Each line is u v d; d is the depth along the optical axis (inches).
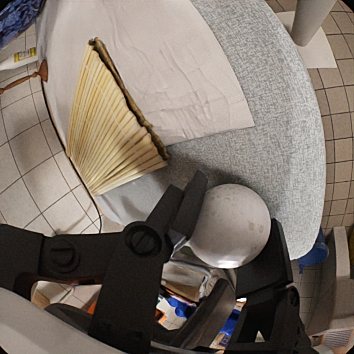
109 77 2.82
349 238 21.91
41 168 14.53
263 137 2.24
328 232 27.95
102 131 4.39
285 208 2.59
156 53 2.32
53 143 15.94
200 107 2.59
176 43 1.99
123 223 10.38
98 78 2.97
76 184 18.43
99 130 4.58
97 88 3.29
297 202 2.35
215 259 2.07
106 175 6.45
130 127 3.38
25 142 12.52
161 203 2.12
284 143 2.04
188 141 3.26
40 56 6.21
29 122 12.73
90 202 19.77
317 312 14.24
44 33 4.07
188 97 2.60
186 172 3.81
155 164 3.75
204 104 2.51
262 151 2.38
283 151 2.12
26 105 11.89
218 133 2.68
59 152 16.67
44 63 5.55
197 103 2.57
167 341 3.87
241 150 2.64
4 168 9.96
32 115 12.97
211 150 3.04
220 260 2.03
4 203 9.64
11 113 10.07
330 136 19.44
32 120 13.08
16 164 11.51
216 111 2.45
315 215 2.20
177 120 3.05
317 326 9.18
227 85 2.06
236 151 2.71
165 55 2.27
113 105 3.28
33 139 13.49
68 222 16.80
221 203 2.19
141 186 5.58
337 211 24.01
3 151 9.74
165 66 2.43
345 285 10.32
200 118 2.72
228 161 2.94
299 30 8.32
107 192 8.71
